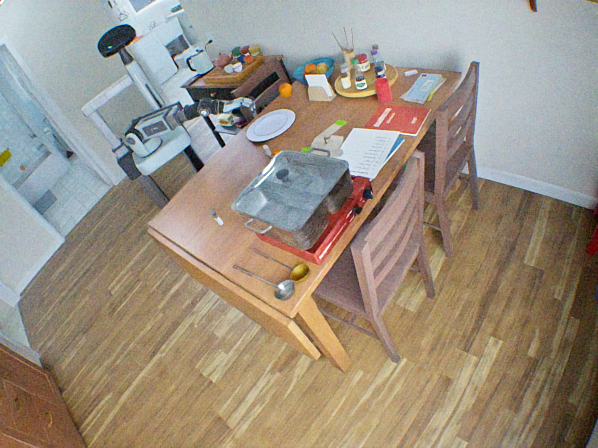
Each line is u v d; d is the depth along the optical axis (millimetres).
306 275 1049
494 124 1683
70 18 2812
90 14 2948
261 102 2044
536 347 1309
